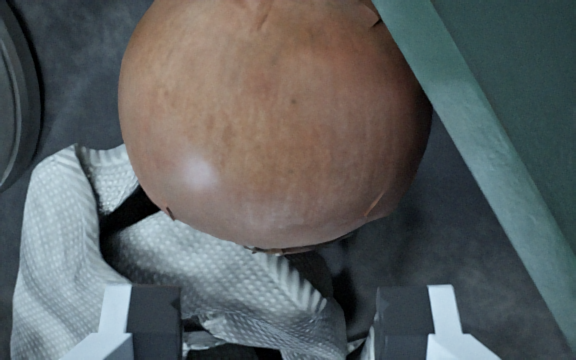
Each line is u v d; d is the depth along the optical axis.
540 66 0.283
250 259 0.348
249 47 0.278
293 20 0.281
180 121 0.282
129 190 0.354
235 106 0.276
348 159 0.282
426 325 0.238
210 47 0.280
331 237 0.302
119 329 0.236
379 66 0.284
